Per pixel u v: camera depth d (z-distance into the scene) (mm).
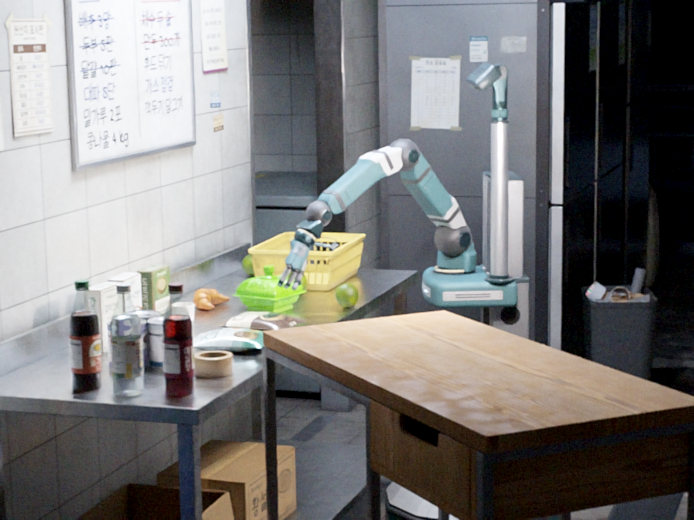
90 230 4421
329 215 4501
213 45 5195
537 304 6688
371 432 3230
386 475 3183
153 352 3954
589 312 6602
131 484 4339
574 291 6958
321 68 6539
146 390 3738
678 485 3044
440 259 4910
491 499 2839
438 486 2977
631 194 8599
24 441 4117
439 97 6662
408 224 6816
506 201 4650
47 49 4138
